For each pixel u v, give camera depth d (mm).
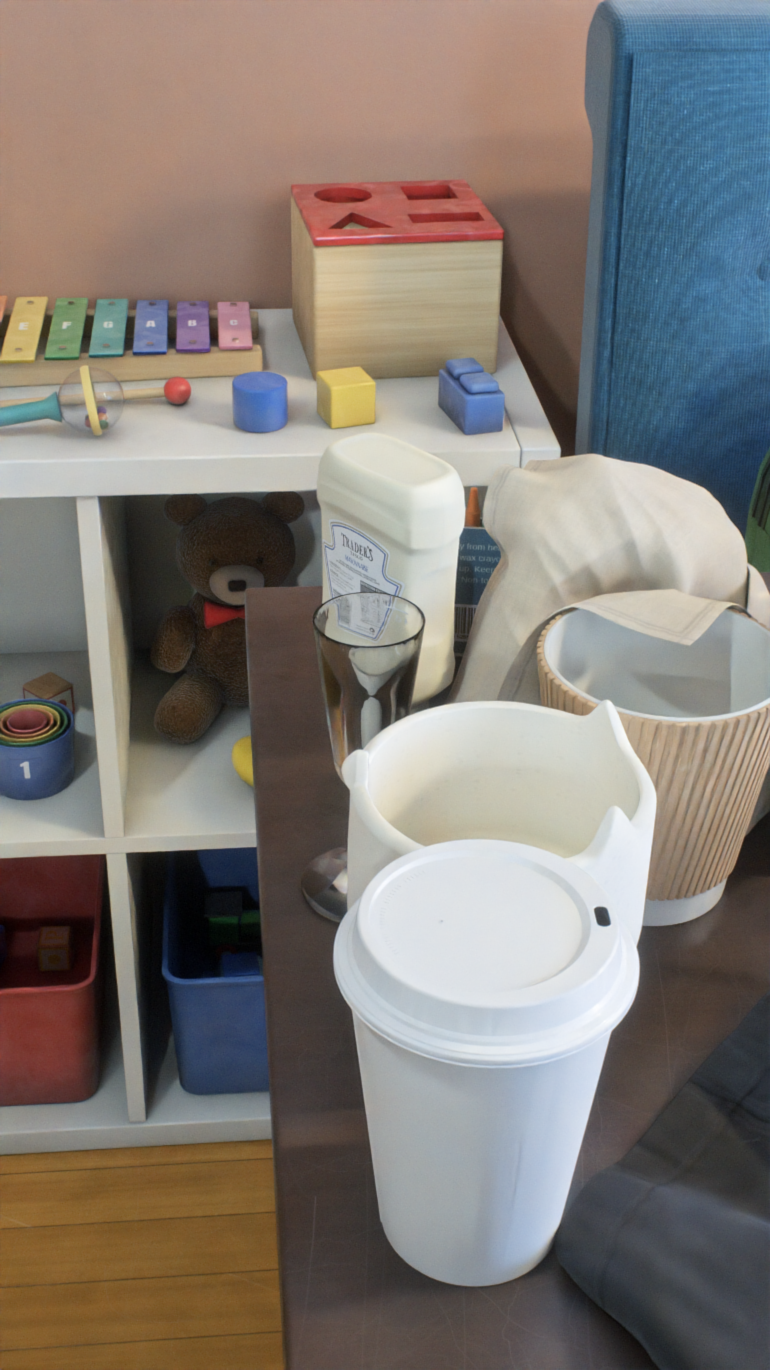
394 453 762
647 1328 518
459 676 811
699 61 1138
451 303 1341
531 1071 487
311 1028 652
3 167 1439
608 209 1182
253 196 1471
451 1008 477
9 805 1442
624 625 694
